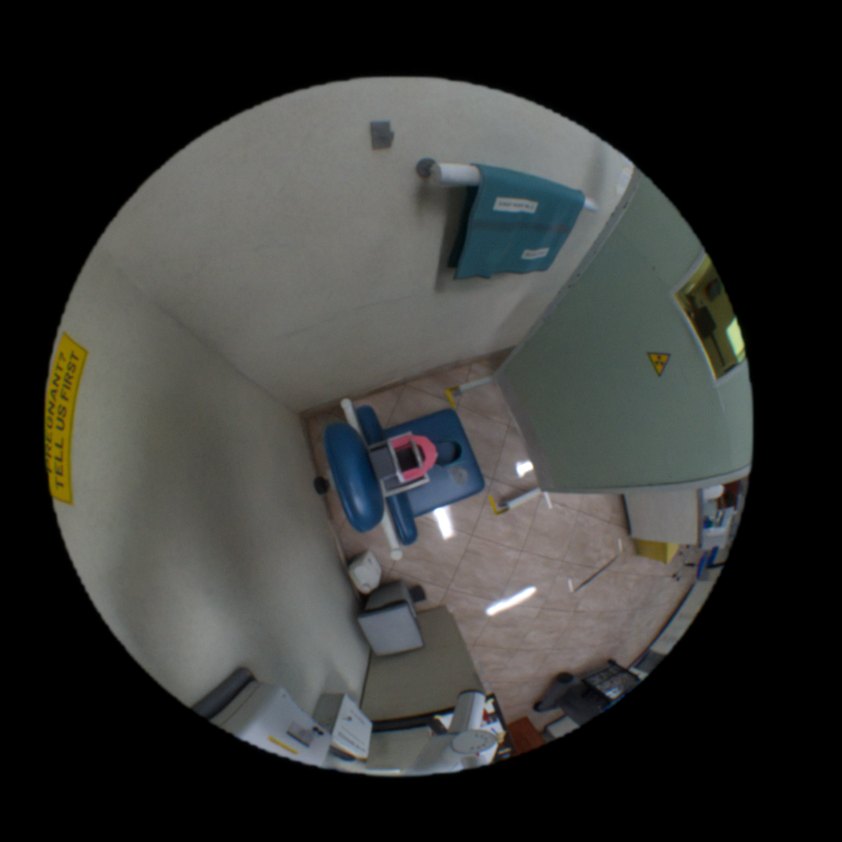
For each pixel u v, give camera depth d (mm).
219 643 246
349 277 613
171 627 165
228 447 618
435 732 313
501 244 494
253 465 733
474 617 1157
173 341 433
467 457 953
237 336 641
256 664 289
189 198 172
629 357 483
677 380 325
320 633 622
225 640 267
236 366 776
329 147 218
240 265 418
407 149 260
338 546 1217
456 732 142
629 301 401
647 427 477
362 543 1307
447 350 1311
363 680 635
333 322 785
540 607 1143
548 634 1065
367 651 857
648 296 326
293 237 416
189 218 219
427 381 1576
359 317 810
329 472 286
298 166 241
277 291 556
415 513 898
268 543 636
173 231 218
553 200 337
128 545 177
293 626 518
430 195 402
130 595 121
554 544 1268
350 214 410
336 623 769
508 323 1192
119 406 238
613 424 629
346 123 163
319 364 1011
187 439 443
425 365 1416
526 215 402
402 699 484
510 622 1128
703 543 879
